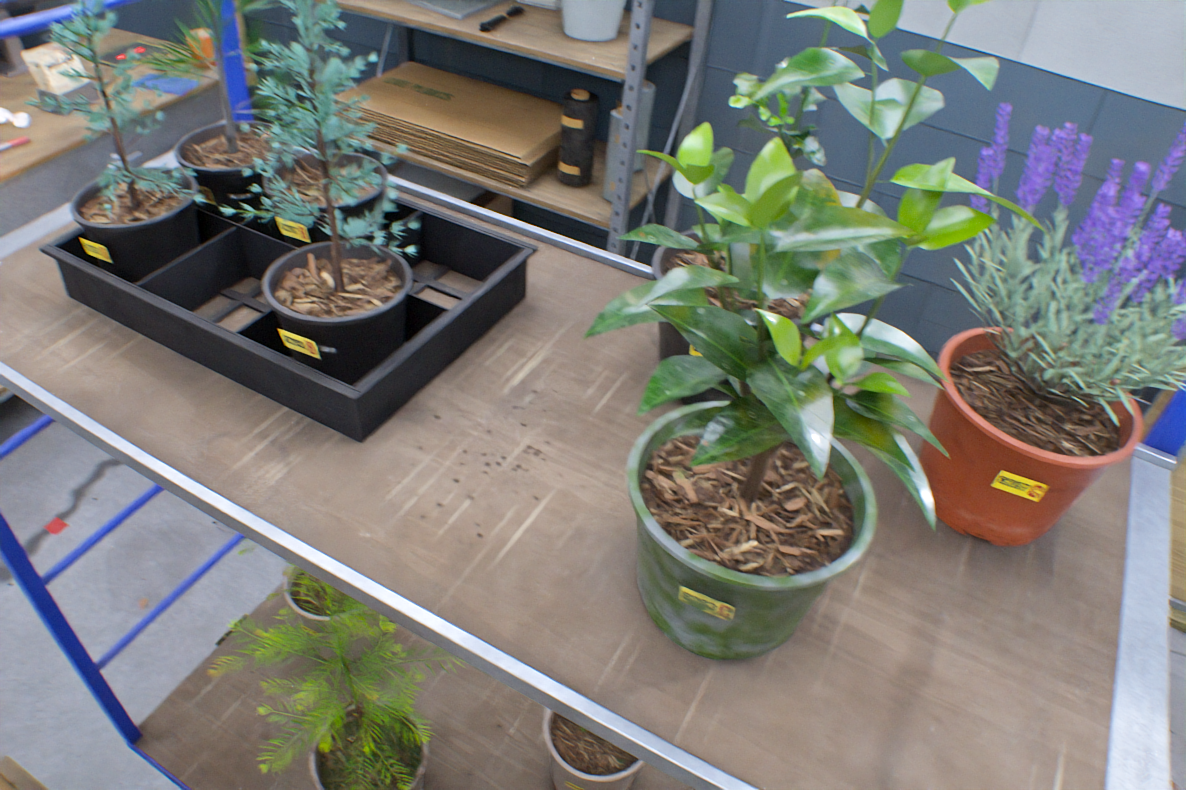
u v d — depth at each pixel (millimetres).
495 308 881
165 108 2201
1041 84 1982
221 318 868
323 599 1585
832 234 378
